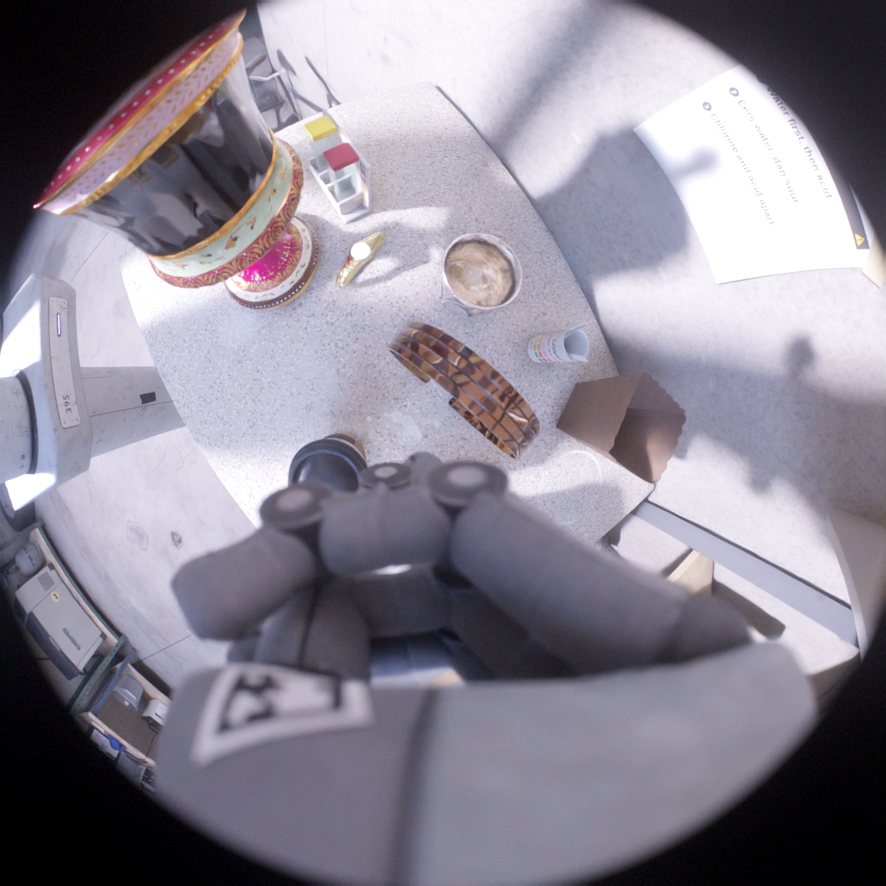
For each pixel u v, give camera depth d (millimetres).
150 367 481
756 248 122
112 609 935
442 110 256
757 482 229
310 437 304
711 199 131
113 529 910
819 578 146
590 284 336
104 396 304
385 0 117
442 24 140
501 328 328
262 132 89
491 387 176
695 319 225
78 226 537
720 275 168
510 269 260
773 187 77
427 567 59
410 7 124
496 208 300
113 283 732
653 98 101
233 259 139
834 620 98
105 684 689
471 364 175
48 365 149
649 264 238
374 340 302
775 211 89
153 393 453
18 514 510
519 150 264
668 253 208
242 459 291
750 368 190
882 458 66
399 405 319
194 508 1023
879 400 63
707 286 191
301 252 246
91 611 811
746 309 165
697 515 363
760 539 244
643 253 235
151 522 973
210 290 249
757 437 212
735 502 275
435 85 252
